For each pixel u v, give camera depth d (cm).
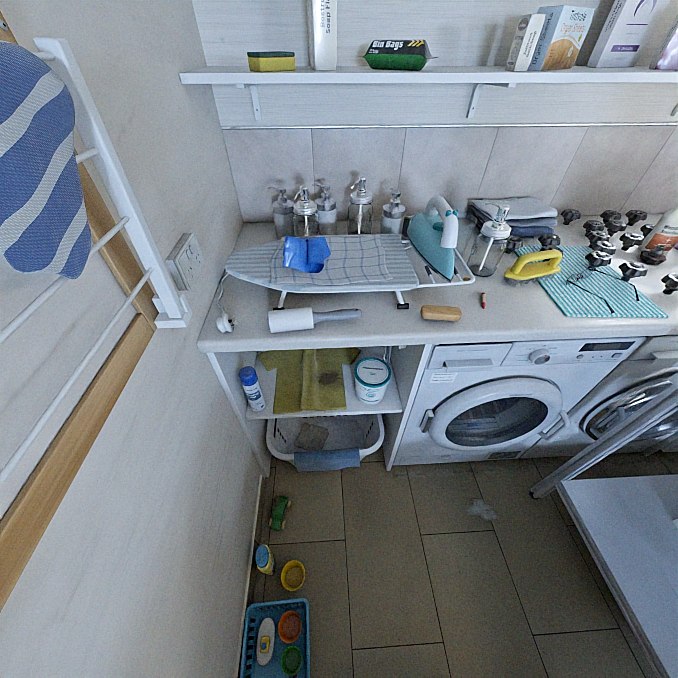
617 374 92.7
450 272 70.9
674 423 113.3
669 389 74.5
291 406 101.6
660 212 118.9
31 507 28.6
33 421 30.2
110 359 40.2
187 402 63.3
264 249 82.1
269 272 74.0
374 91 88.0
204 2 73.9
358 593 105.7
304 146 96.1
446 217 69.7
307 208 87.3
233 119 90.9
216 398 79.8
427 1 75.8
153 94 54.7
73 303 35.6
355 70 71.3
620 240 97.0
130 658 43.0
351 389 107.3
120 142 45.1
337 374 111.6
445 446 112.8
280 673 92.1
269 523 118.4
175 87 63.3
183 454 60.8
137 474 46.1
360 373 96.8
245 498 102.9
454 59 83.9
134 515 45.1
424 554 113.9
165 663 51.7
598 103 93.0
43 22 33.0
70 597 33.7
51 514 30.6
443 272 72.5
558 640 97.5
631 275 81.8
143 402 48.3
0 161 21.8
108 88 42.9
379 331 70.9
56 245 26.0
